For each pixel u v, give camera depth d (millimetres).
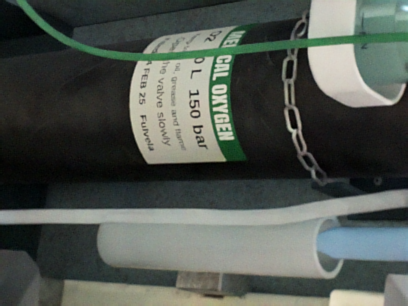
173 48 832
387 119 685
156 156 831
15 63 971
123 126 838
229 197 951
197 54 805
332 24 614
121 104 838
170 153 819
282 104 736
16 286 106
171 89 805
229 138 774
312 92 720
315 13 625
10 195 1139
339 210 871
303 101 724
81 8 1108
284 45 752
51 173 933
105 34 1137
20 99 922
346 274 847
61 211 1090
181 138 803
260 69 754
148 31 1094
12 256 114
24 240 1101
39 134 904
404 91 674
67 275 1053
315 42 618
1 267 109
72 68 898
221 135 777
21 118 917
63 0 1089
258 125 753
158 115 811
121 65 857
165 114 807
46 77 913
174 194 996
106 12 1111
